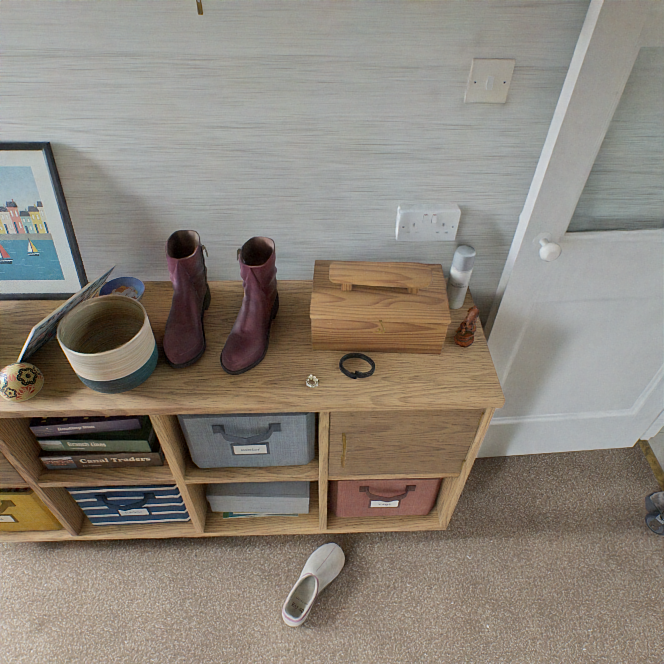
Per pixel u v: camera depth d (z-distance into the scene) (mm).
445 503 1542
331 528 1603
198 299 1230
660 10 875
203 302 1271
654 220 1333
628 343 1528
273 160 1177
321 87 1066
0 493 1401
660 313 1445
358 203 1266
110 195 1226
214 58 1019
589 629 1533
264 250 1223
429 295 1186
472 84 1063
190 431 1241
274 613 1548
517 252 1226
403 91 1078
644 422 1831
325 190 1237
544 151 1074
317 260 1266
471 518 1759
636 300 1398
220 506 1577
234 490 1534
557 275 1288
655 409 1776
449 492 1494
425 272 1169
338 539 1702
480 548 1690
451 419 1194
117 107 1080
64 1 942
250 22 977
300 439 1287
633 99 1107
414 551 1680
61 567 1627
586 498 1816
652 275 1317
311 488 1692
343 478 1376
